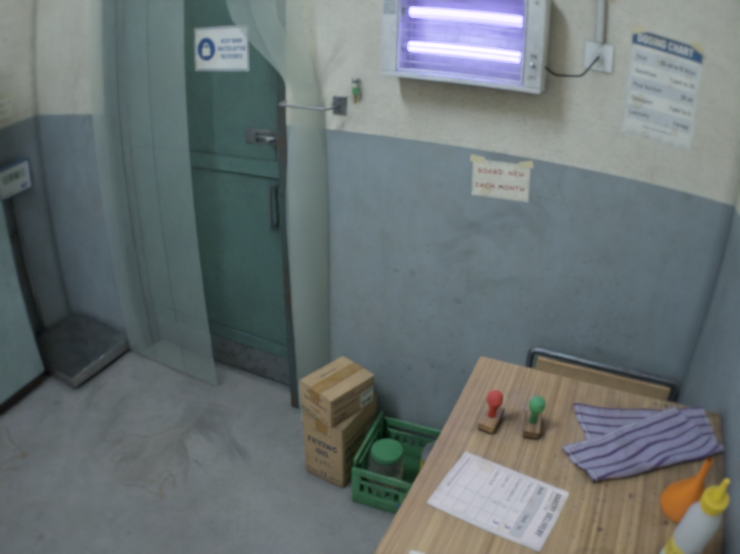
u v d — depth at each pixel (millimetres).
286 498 1910
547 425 1044
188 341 2656
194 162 2147
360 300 1969
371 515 1855
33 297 2565
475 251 1702
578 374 1549
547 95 1407
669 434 995
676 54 1189
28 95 2261
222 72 1924
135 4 1948
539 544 787
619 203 1445
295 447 2148
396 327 1953
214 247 2308
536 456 968
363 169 1745
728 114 1187
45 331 2631
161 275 2540
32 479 1818
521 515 844
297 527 1793
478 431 1032
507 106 1469
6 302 2049
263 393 2437
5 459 1878
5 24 1928
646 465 906
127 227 2393
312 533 1773
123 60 2076
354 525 1813
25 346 2194
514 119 1477
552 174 1497
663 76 1235
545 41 1277
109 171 2261
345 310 2017
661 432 1003
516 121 1477
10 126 2213
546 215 1556
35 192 2495
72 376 2321
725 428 979
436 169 1642
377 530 1795
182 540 1694
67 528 1642
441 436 1020
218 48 1885
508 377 1182
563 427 1037
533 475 926
